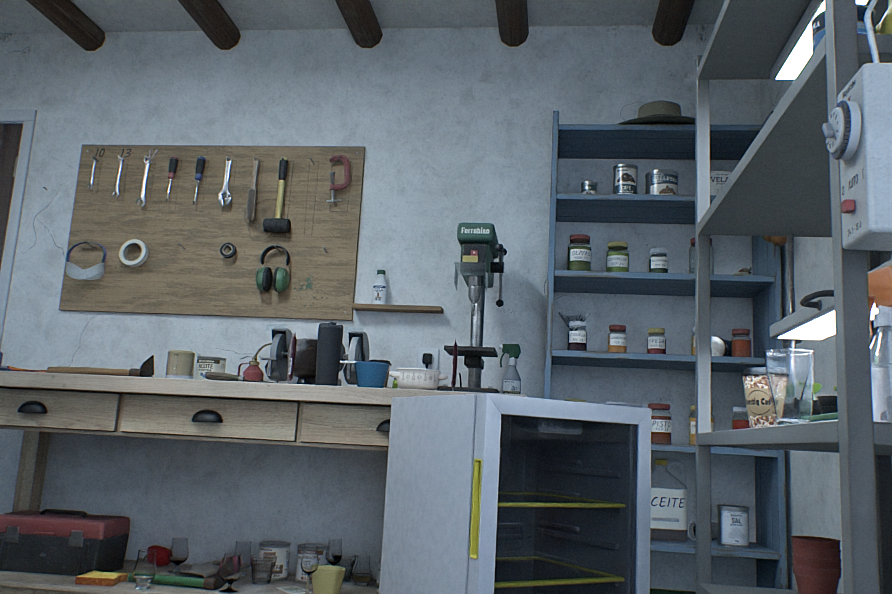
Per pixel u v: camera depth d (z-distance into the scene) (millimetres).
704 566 1792
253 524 3057
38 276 3354
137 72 3476
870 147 892
